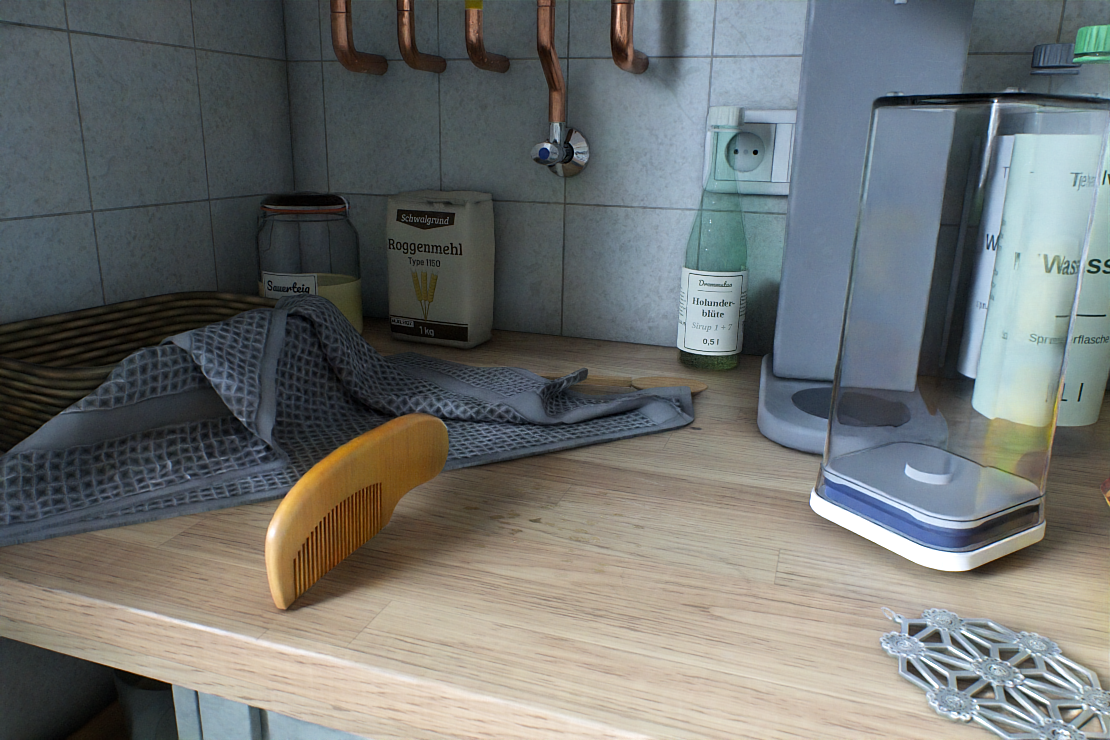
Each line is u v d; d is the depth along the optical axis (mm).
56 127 698
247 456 568
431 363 819
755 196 841
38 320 641
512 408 646
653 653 374
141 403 528
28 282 689
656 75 842
